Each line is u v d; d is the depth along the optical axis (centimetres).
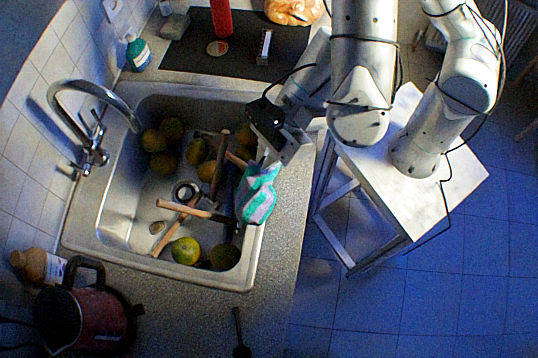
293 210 82.9
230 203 98.7
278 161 78.3
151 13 110.1
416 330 152.6
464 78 54.3
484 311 153.5
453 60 56.6
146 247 96.7
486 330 149.3
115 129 91.9
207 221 99.6
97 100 91.0
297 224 81.6
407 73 211.0
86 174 80.5
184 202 101.8
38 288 71.6
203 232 98.4
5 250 59.1
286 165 75.3
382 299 159.6
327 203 164.3
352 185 167.5
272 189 84.2
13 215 61.7
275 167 85.0
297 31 104.7
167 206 84.3
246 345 71.2
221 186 103.6
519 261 162.6
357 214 176.4
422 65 214.3
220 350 70.7
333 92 55.2
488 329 149.4
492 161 186.8
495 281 159.4
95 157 83.1
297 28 105.2
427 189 89.6
